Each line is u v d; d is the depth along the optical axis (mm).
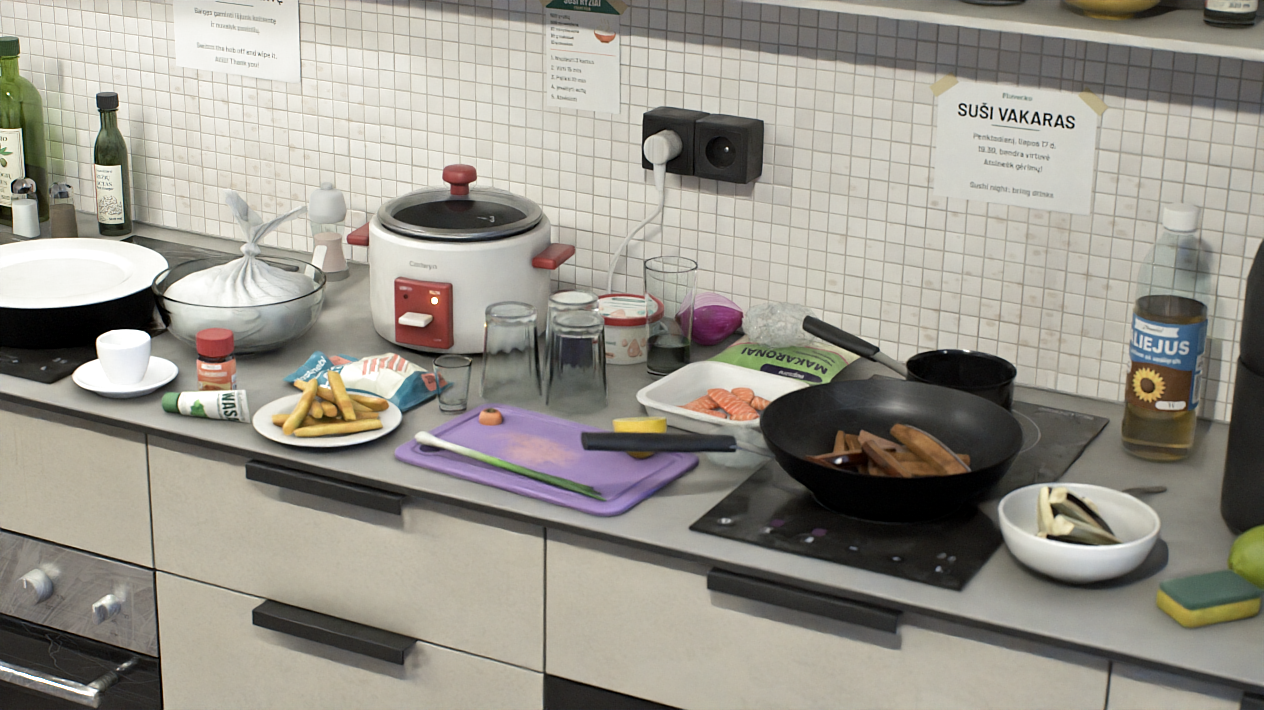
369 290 2965
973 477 2222
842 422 2438
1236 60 2442
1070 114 2544
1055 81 2543
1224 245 2510
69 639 2700
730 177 2716
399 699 2485
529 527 2330
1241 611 2094
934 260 2678
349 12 2957
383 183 3015
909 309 2713
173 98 3138
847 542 2233
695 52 2741
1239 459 2238
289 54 3020
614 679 2339
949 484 2213
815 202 2727
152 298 2788
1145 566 2205
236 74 3071
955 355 2568
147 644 2641
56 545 2664
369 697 2504
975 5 2445
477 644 2410
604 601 2314
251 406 2563
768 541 2231
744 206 2774
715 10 2712
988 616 2095
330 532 2458
